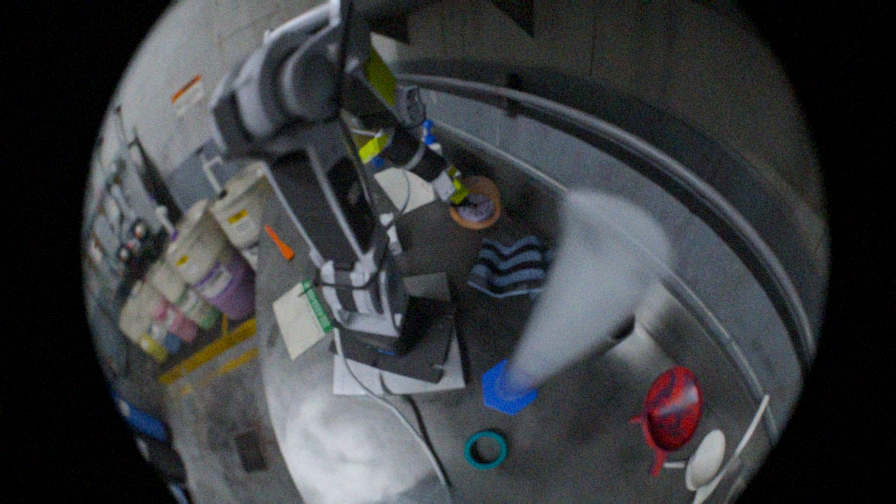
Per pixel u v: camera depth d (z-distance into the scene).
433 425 0.259
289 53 0.079
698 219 0.192
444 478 0.201
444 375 0.292
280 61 0.075
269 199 0.688
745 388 0.098
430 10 0.400
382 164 0.731
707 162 0.152
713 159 0.143
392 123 0.267
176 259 0.636
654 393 0.167
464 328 0.357
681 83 0.132
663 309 0.267
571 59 0.245
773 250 0.080
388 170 0.694
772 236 0.080
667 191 0.224
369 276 0.212
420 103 0.306
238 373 1.002
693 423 0.110
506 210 0.538
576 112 0.257
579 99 0.278
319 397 0.278
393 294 0.242
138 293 0.485
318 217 0.165
